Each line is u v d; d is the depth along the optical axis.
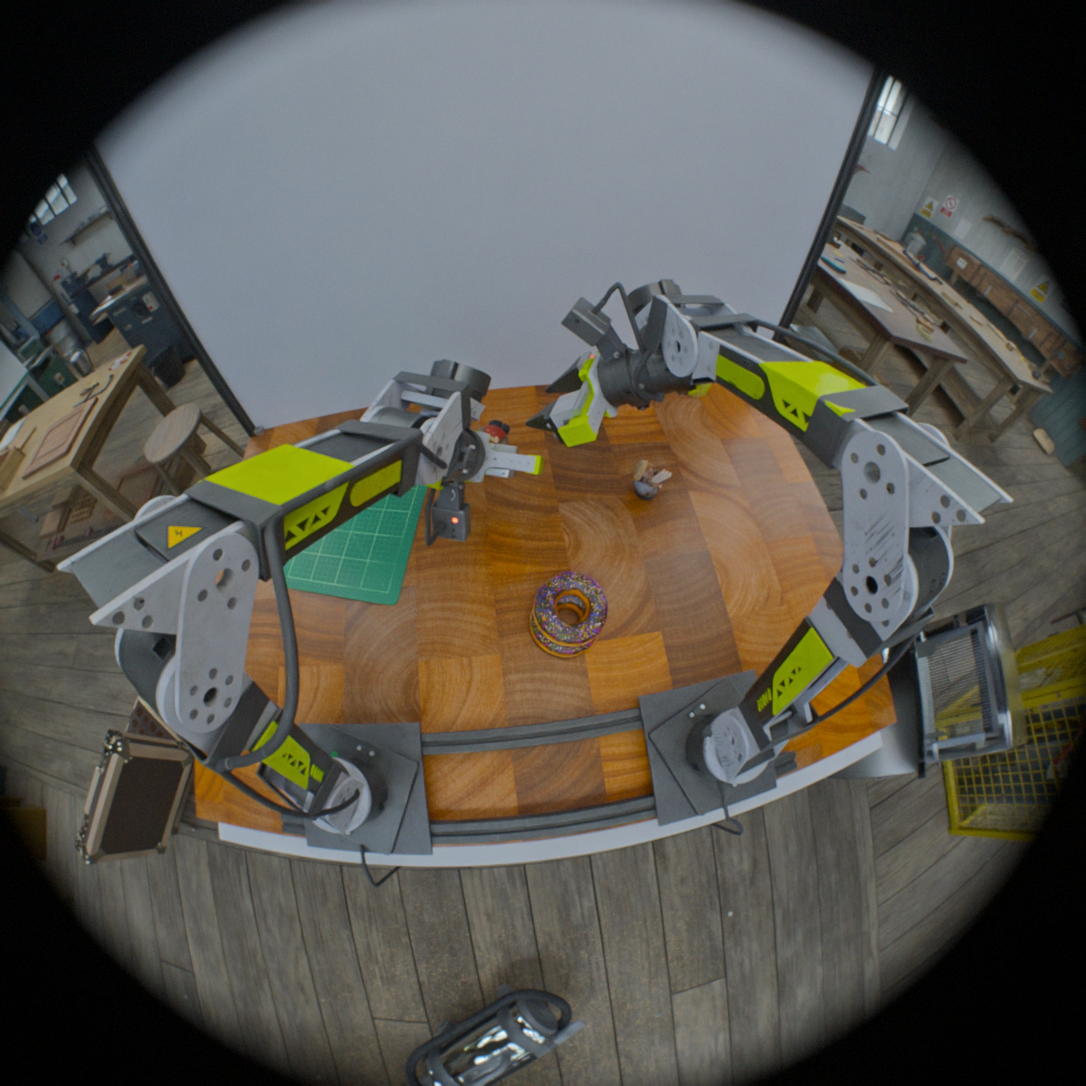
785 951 0.774
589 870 1.036
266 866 0.975
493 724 0.526
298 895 0.935
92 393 1.123
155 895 0.797
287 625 0.148
